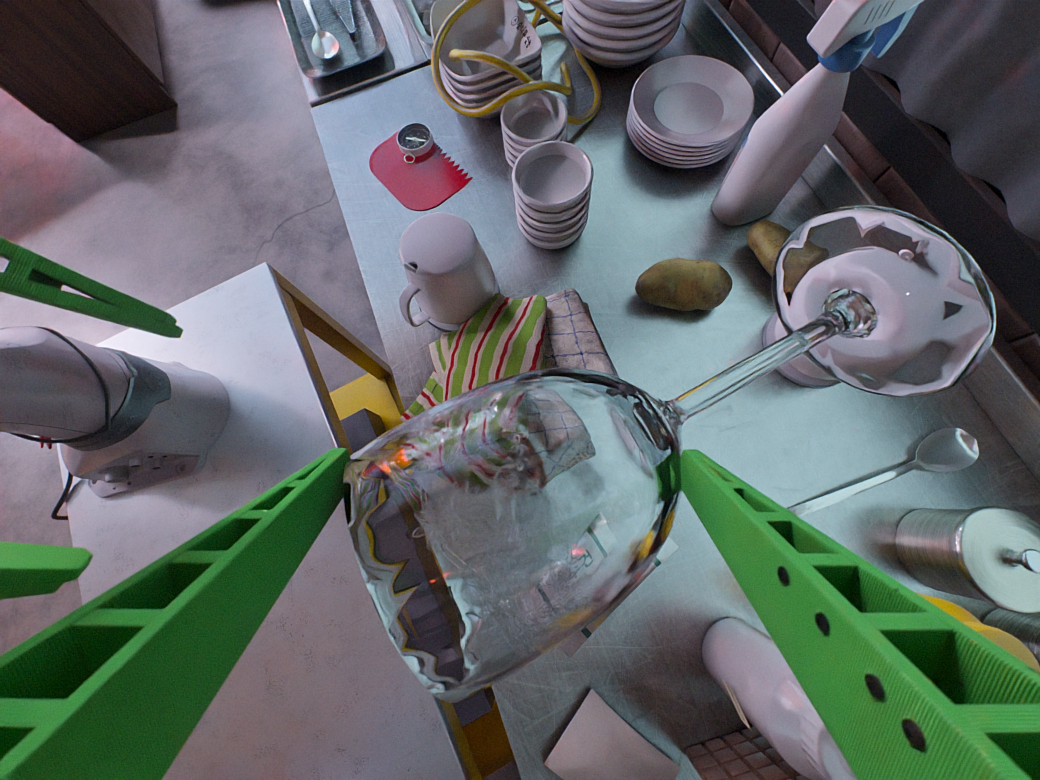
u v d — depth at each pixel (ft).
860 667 0.171
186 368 2.048
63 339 1.420
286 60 6.273
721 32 1.862
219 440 1.977
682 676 1.267
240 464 1.934
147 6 6.286
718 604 1.317
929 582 1.247
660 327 1.606
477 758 2.941
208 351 2.124
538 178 1.541
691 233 1.718
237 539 0.254
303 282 5.076
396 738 1.570
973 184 1.271
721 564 1.350
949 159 1.304
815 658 0.197
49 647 0.167
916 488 1.372
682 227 1.729
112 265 5.377
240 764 1.582
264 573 0.242
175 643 0.179
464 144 1.948
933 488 1.368
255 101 6.064
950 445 1.398
